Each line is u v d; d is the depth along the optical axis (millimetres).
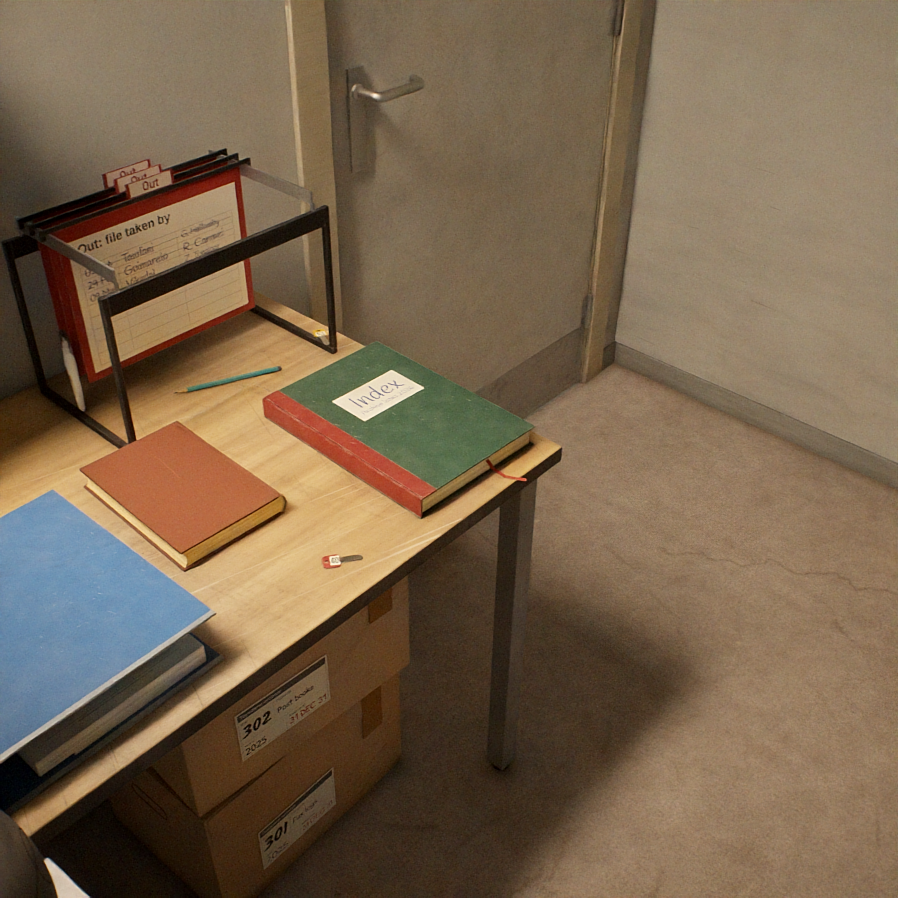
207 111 1654
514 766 1957
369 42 1853
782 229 2542
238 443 1488
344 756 1779
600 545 2455
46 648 1075
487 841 1829
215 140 1689
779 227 2545
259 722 1522
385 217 2081
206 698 1121
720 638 2224
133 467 1387
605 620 2262
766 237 2581
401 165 2053
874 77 2229
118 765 1050
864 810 1888
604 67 2444
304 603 1237
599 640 2215
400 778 1931
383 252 2121
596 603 2303
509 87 2207
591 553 2432
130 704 1090
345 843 1822
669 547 2453
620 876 1779
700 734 2022
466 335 2472
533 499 1565
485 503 1394
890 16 2150
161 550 1301
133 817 1766
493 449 1430
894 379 2520
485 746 1992
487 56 2111
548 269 2627
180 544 1267
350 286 2088
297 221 1499
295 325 1732
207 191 1550
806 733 2026
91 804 1034
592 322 2885
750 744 2004
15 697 1023
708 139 2566
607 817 1871
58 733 1045
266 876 1733
